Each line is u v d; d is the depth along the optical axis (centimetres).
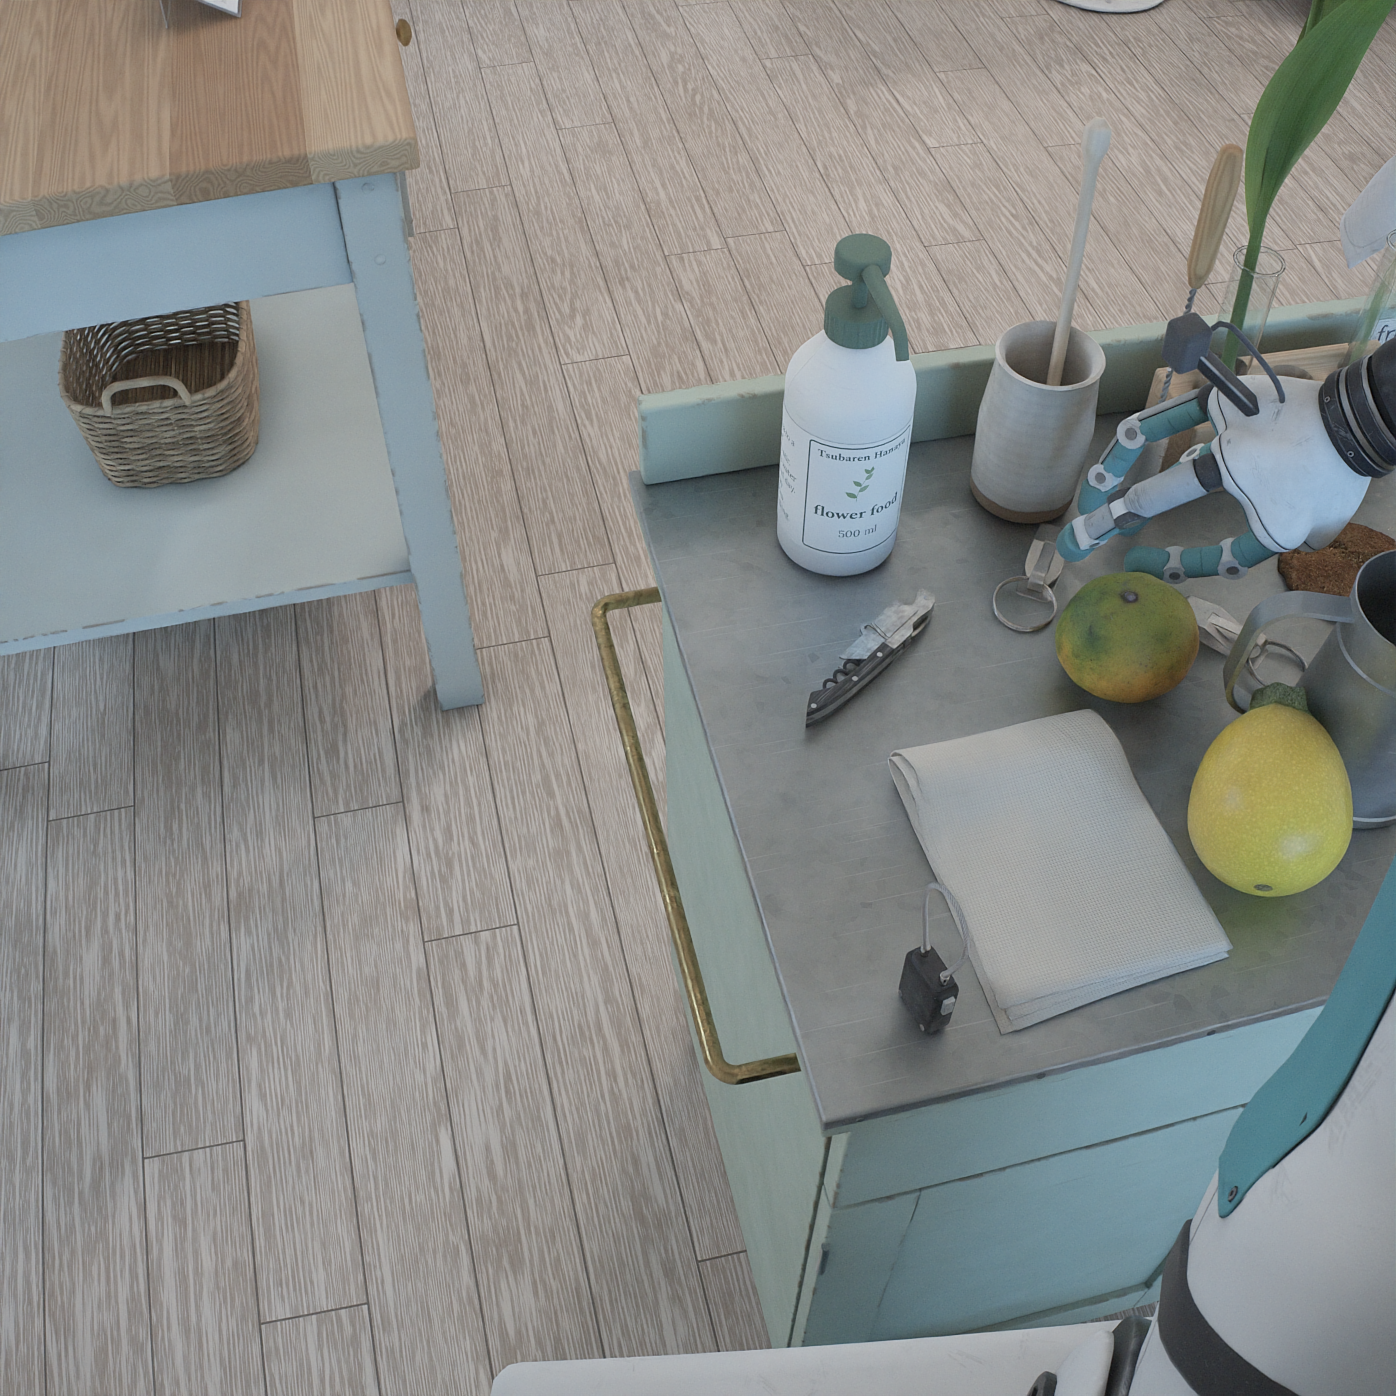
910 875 79.8
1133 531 88.8
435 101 274.6
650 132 267.3
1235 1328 33.8
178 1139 150.5
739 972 103.8
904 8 298.3
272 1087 154.3
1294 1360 32.5
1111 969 75.4
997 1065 73.0
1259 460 75.5
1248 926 77.8
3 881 169.4
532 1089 154.6
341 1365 136.6
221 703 185.9
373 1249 143.8
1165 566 87.6
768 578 93.1
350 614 195.1
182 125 124.7
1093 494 86.5
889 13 296.8
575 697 186.7
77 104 127.4
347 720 184.3
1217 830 74.9
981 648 89.6
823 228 248.7
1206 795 75.8
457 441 215.6
